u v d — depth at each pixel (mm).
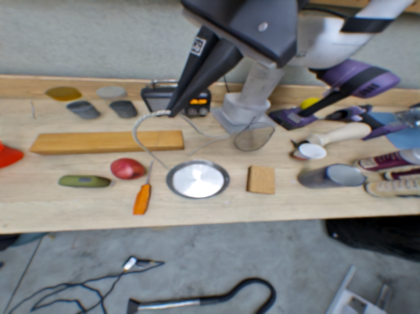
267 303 830
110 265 899
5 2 268
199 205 314
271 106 544
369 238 846
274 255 985
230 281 892
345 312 810
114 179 336
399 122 423
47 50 355
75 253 922
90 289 825
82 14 289
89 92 467
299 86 479
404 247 721
